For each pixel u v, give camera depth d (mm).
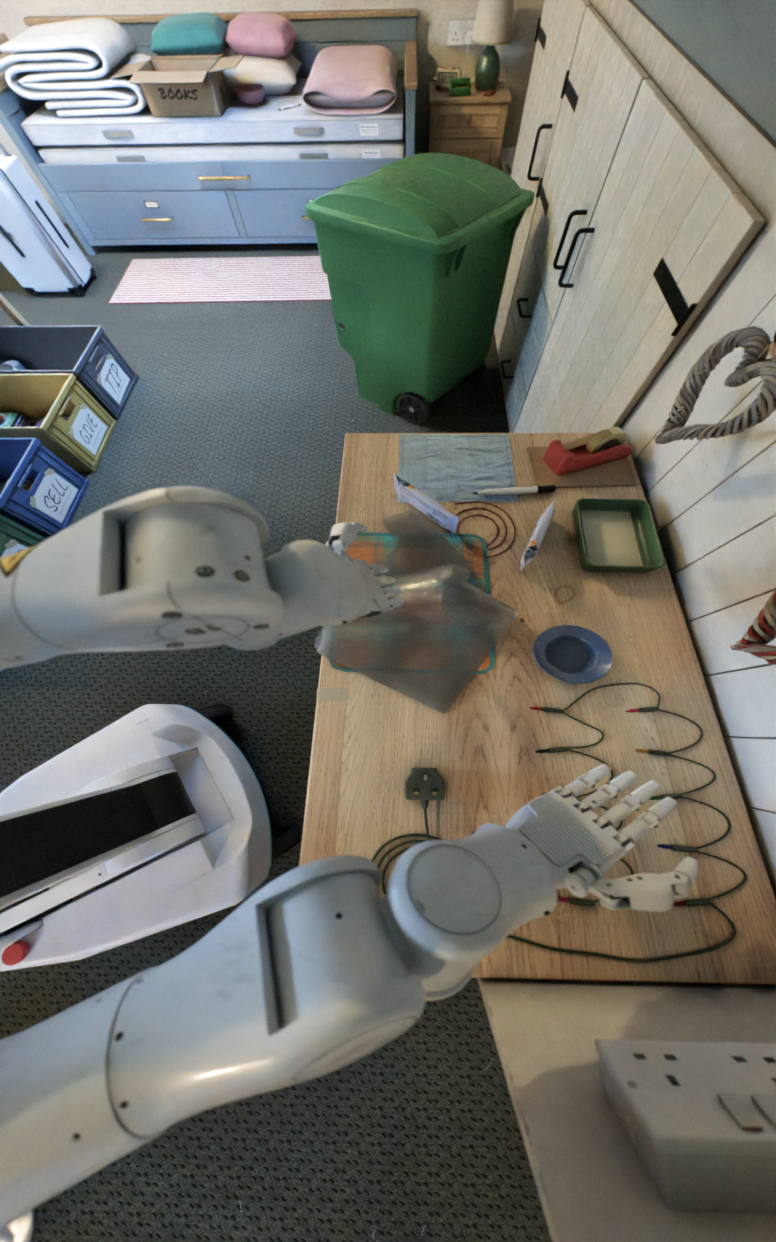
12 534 1404
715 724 567
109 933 759
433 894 254
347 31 2186
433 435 826
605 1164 264
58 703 1320
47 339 1856
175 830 739
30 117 2100
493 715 577
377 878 292
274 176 2222
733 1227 231
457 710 581
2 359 1961
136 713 941
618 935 465
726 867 492
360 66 1993
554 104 1245
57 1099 200
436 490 761
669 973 450
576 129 1077
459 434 826
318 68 2003
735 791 529
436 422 1876
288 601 260
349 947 229
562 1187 250
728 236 560
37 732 1280
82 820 630
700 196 614
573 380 1080
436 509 676
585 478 765
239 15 2028
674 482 685
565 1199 244
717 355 500
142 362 2106
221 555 213
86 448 1726
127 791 729
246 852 824
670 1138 251
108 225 2448
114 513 221
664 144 703
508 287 1799
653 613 644
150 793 759
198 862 808
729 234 558
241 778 937
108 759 896
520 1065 341
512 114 2507
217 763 940
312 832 515
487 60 2179
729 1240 225
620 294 844
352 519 735
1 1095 205
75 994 998
